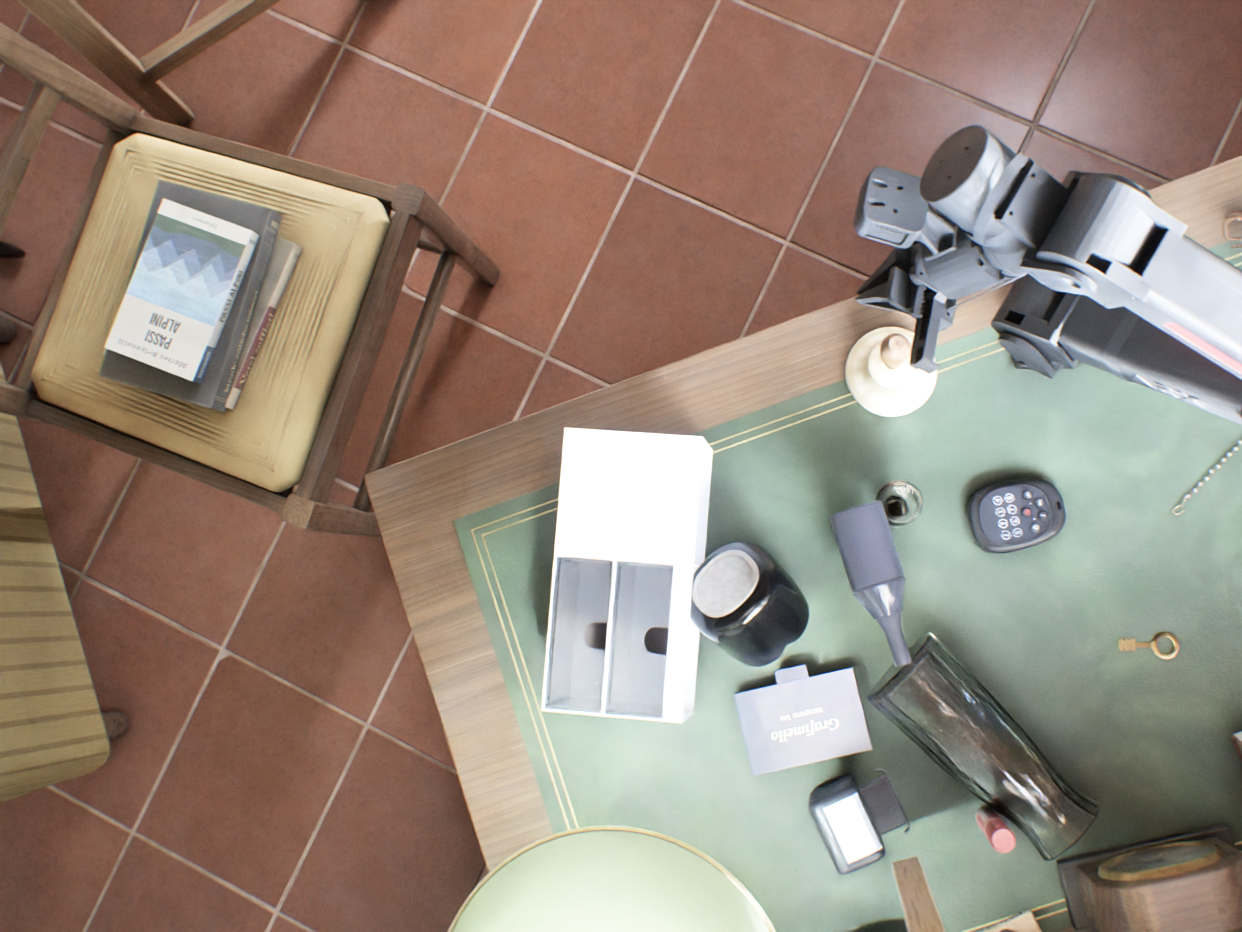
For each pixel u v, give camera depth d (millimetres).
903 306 1136
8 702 1833
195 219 1703
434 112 2263
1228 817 1298
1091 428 1344
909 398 1351
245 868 2188
